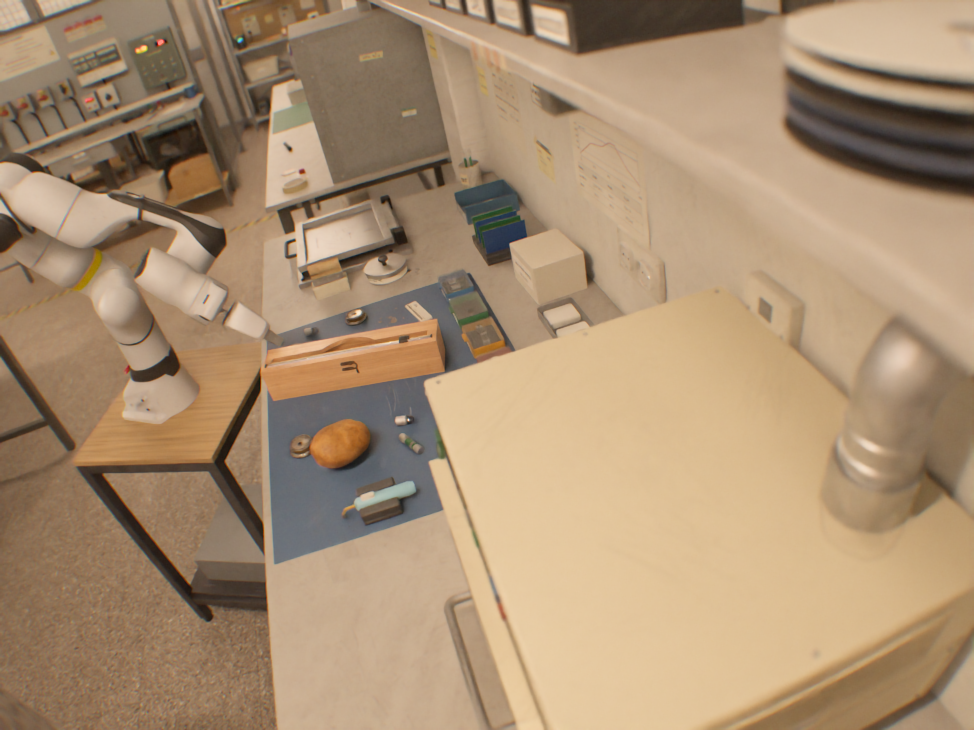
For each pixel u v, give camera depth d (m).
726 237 0.782
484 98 1.730
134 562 2.168
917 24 0.268
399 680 0.747
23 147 4.428
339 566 0.899
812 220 0.241
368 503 0.950
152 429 1.508
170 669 1.799
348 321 1.383
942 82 0.220
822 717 0.491
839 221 0.232
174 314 3.621
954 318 0.183
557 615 0.493
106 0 4.077
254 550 1.801
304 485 1.036
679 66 0.434
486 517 0.583
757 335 0.709
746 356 0.685
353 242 1.646
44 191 1.063
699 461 0.586
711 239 0.821
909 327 0.407
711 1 0.499
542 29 0.549
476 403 0.707
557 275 1.295
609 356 0.728
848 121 0.266
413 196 1.893
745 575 0.486
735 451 0.587
